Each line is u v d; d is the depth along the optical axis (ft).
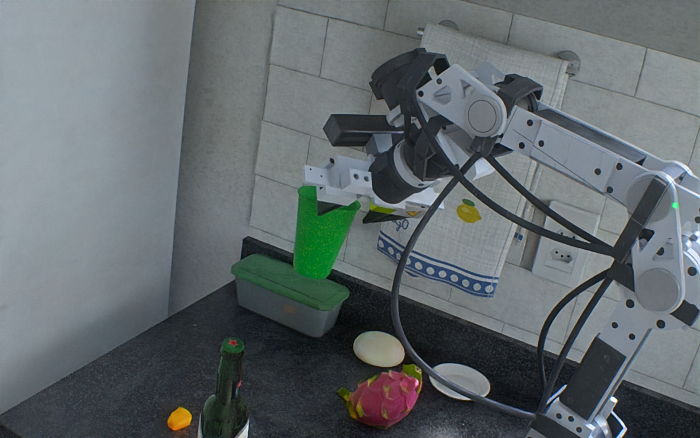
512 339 4.111
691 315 2.251
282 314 4.497
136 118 4.172
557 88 3.452
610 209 3.701
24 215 3.640
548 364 4.008
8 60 3.256
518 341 4.101
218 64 4.551
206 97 4.655
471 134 2.574
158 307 4.929
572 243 2.353
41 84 3.479
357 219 4.378
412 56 2.754
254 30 4.374
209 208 4.874
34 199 3.669
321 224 3.255
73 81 3.659
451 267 3.885
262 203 4.652
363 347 4.153
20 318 3.819
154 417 3.447
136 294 4.673
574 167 2.379
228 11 4.420
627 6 2.439
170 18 4.152
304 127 4.376
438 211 3.809
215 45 4.524
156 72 4.198
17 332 3.828
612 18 2.473
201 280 5.070
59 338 4.142
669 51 2.416
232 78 4.531
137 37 3.967
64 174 3.806
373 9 3.991
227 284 4.715
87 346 4.387
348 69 4.152
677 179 2.381
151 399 3.563
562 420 2.580
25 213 3.642
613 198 2.338
